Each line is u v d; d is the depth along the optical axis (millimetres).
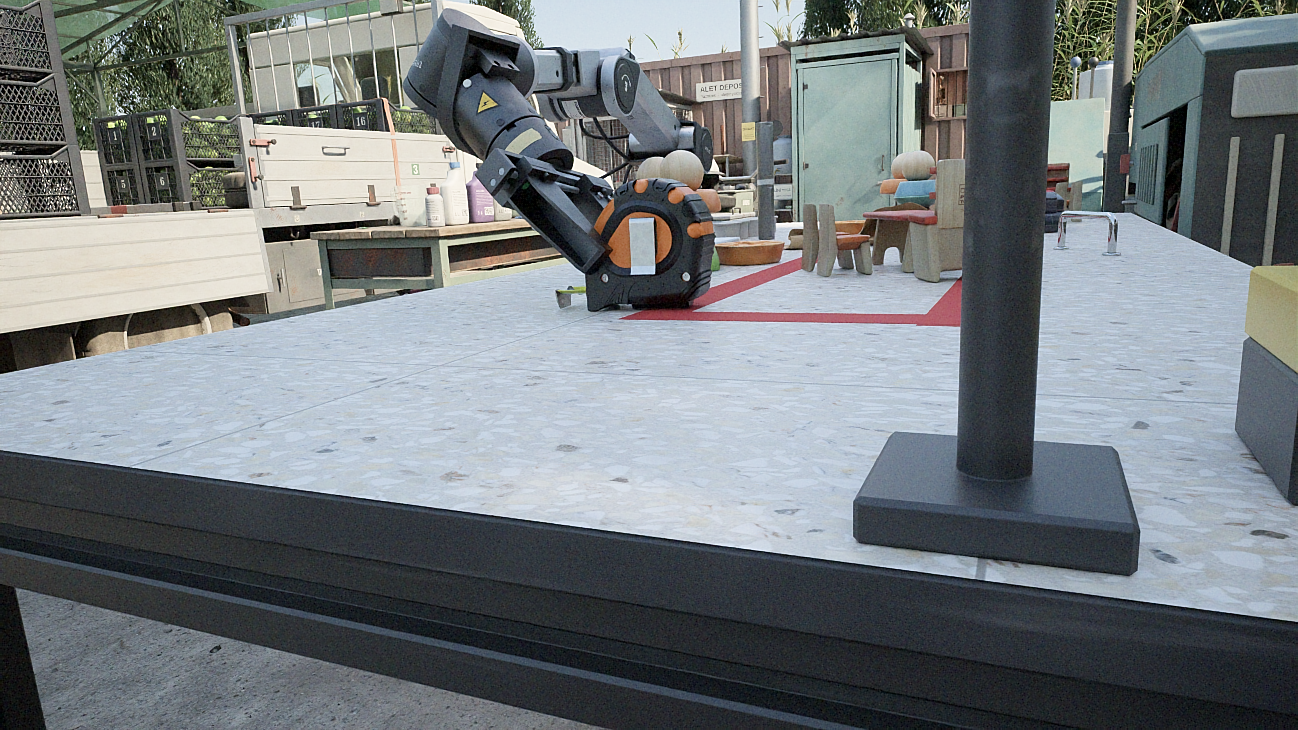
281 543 273
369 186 4879
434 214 2986
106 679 1675
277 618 297
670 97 10179
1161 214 1896
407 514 248
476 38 666
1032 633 182
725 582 210
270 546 291
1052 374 366
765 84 10321
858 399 340
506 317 621
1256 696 167
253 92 6320
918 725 216
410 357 480
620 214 603
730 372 401
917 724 216
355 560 275
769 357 431
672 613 230
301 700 1572
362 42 5803
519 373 422
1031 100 189
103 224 3490
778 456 274
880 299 619
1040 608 180
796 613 204
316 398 389
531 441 304
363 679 1630
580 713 250
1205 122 1416
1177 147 2453
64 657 1769
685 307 620
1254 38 1402
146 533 318
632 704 242
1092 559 183
